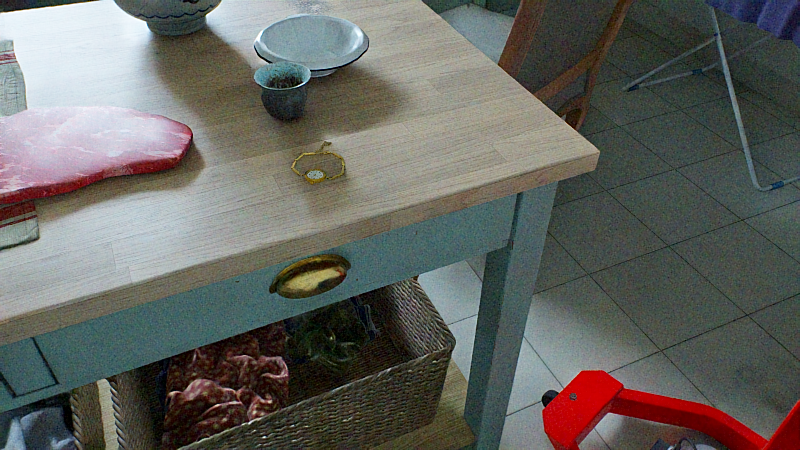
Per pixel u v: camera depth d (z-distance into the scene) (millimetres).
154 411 1289
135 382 1231
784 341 1718
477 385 1183
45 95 894
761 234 2035
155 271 647
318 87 928
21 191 715
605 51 1997
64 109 833
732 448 1452
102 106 844
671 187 2208
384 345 1421
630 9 3215
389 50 1019
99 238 682
